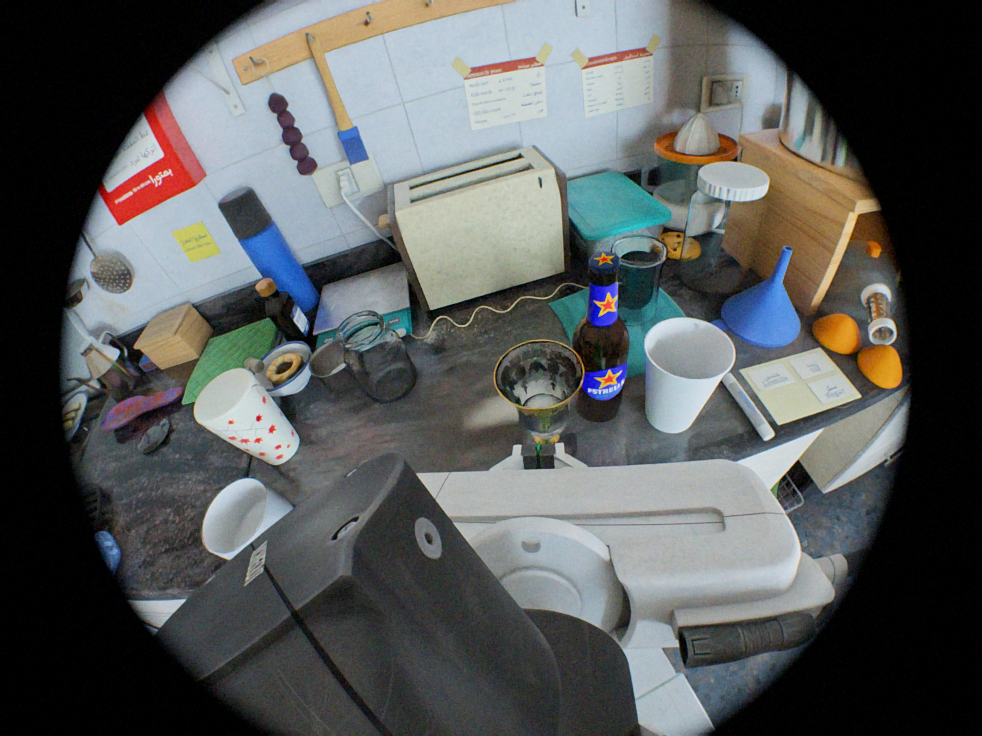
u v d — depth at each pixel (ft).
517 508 0.502
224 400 1.406
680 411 1.295
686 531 0.421
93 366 2.169
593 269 1.030
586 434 1.516
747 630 0.310
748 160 1.721
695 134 1.946
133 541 1.563
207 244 2.313
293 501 1.572
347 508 0.171
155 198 1.844
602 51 1.969
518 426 1.605
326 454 1.707
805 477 3.802
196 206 2.128
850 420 2.734
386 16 1.640
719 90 2.137
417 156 2.233
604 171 2.521
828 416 1.339
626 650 3.154
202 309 2.575
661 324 1.306
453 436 1.637
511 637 0.176
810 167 1.373
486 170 1.962
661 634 0.370
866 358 1.391
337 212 2.377
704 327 1.276
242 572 0.183
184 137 1.805
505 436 1.585
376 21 1.647
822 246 1.449
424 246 1.916
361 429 1.765
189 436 1.970
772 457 1.694
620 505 0.478
